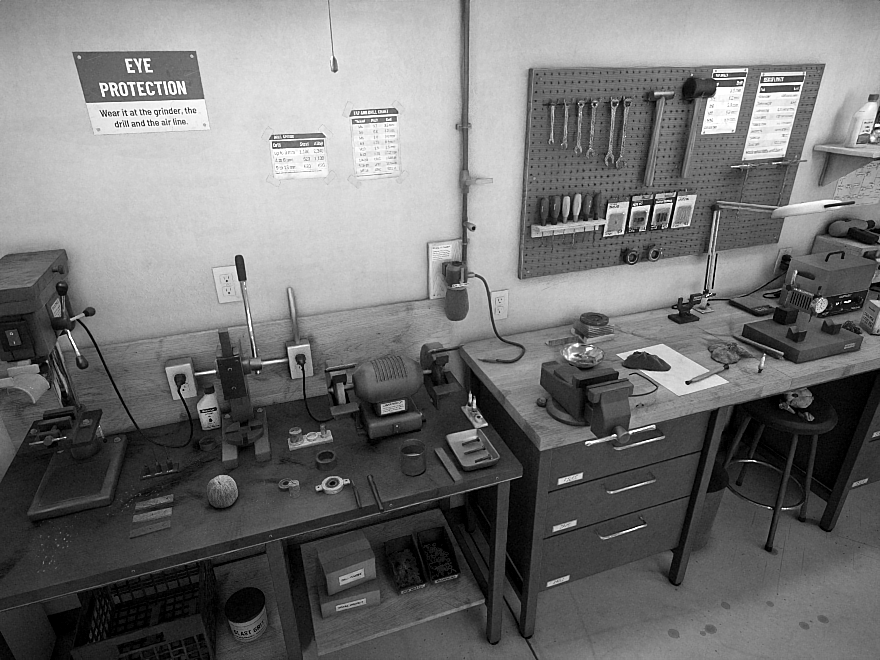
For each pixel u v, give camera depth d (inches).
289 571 78.96
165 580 73.59
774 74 78.04
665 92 71.73
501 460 62.24
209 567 72.99
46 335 51.54
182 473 61.10
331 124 62.33
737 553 88.85
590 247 79.84
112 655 60.00
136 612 72.20
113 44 52.92
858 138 82.57
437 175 68.85
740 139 80.78
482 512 96.28
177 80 55.76
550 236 76.84
